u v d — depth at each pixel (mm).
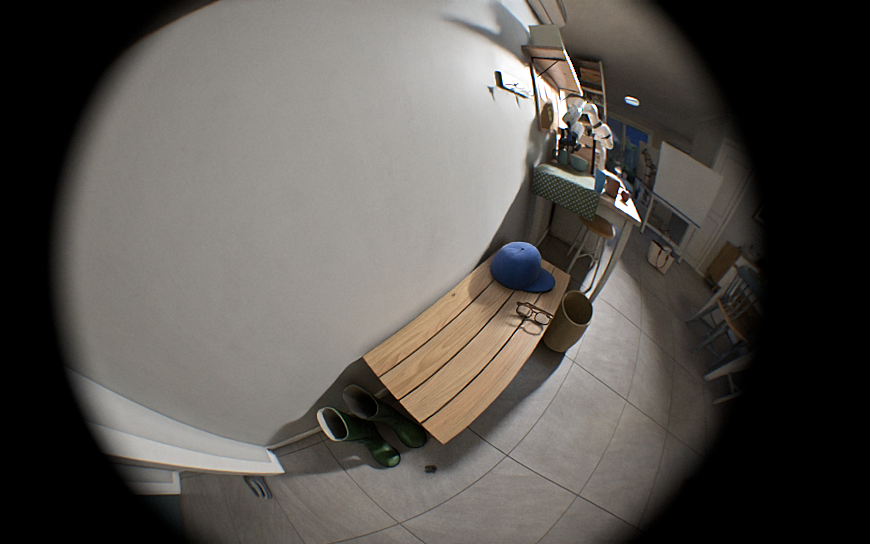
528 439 450
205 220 158
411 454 527
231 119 118
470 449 503
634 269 886
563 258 1233
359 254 378
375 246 394
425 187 404
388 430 635
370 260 402
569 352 713
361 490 351
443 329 543
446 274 614
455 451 510
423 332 546
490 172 529
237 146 149
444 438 305
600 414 336
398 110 277
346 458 504
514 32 237
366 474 436
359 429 477
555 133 799
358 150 278
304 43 103
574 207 604
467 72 294
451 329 538
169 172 73
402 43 183
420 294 573
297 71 137
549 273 596
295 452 479
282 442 479
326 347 429
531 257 548
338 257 351
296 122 192
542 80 483
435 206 449
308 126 207
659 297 529
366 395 592
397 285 490
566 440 343
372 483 393
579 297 701
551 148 861
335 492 318
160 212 81
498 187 595
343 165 277
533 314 512
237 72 72
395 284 484
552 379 645
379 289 457
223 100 88
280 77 127
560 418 460
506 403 640
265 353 315
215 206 164
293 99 166
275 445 453
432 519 196
